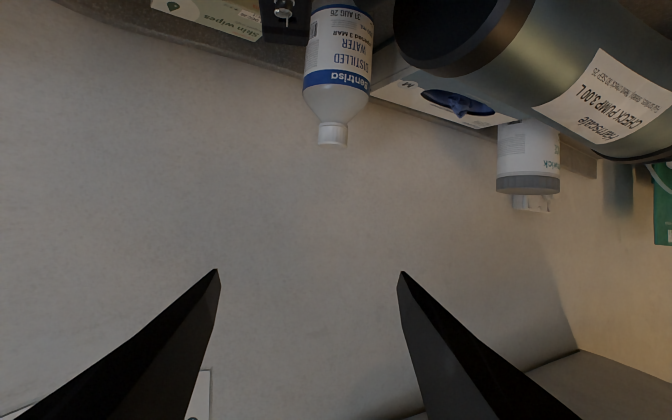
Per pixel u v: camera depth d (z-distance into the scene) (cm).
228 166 41.4
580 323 94.8
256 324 42.9
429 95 49.4
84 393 7.0
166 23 35.9
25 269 30.8
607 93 31.2
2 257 30.2
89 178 33.5
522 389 7.6
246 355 42.1
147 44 36.5
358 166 51.9
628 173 118.8
